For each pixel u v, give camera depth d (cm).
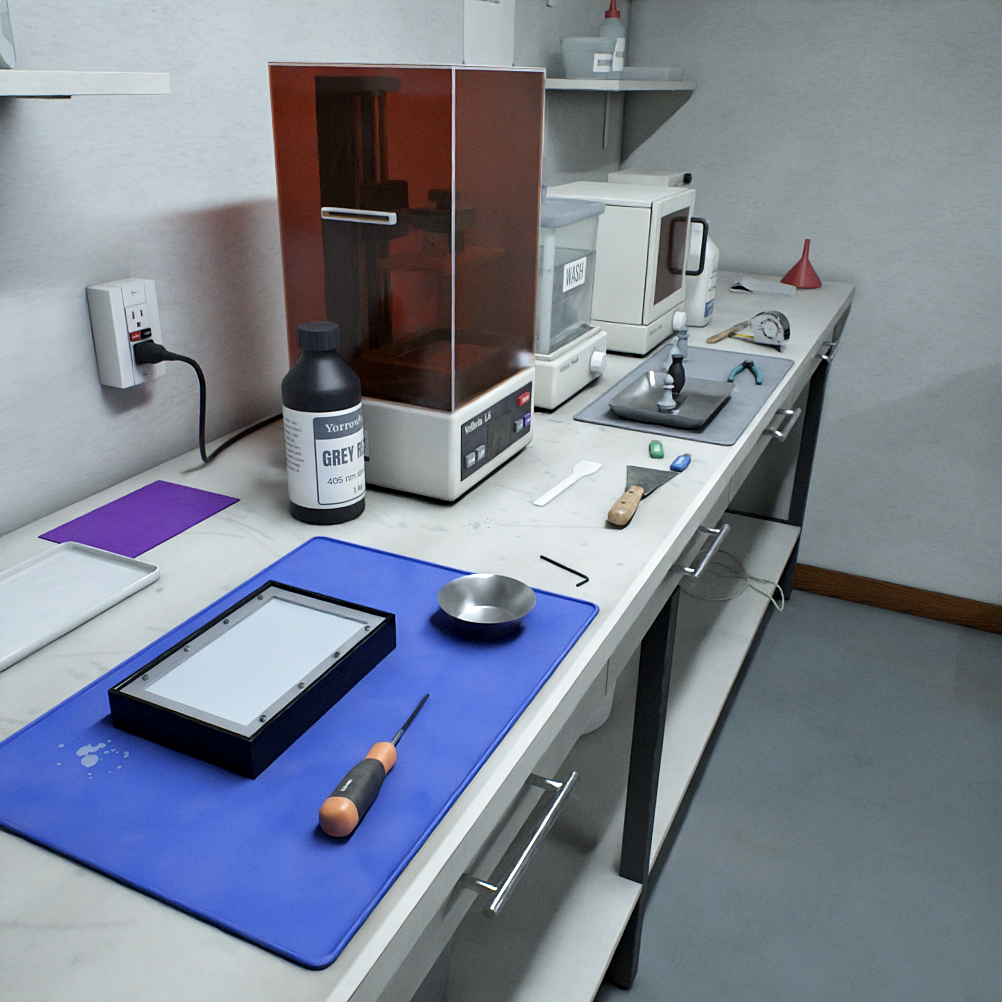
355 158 110.2
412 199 167.7
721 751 213.7
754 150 245.0
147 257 115.6
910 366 247.6
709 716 185.7
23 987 52.8
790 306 217.3
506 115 194.1
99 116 105.5
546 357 141.3
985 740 219.2
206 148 120.9
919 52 222.1
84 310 108.7
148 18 108.9
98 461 114.9
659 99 250.5
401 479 113.4
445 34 167.0
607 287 171.3
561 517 110.7
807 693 234.7
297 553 100.6
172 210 117.8
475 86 180.2
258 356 138.1
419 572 97.4
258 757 68.3
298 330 101.4
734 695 233.3
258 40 125.6
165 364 121.8
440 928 71.8
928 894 177.2
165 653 76.8
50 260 103.4
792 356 177.7
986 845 188.9
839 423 260.7
